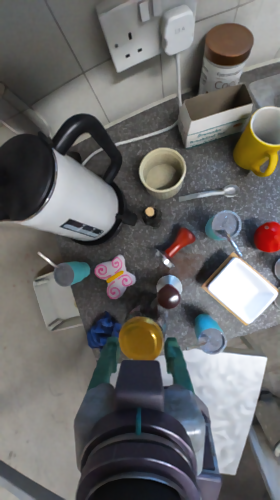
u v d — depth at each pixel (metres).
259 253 0.330
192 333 0.356
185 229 0.318
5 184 0.179
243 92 0.276
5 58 0.190
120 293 0.376
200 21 0.217
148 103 0.363
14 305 0.662
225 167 0.342
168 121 0.364
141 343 0.239
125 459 0.060
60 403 0.679
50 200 0.188
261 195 0.328
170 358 0.178
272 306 0.324
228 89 0.272
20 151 0.178
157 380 0.097
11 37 0.170
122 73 0.277
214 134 0.319
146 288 0.376
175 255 0.363
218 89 0.285
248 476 1.123
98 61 0.243
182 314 0.360
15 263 0.737
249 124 0.247
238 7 0.204
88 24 0.187
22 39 0.177
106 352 0.189
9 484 0.264
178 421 0.085
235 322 0.339
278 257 0.322
